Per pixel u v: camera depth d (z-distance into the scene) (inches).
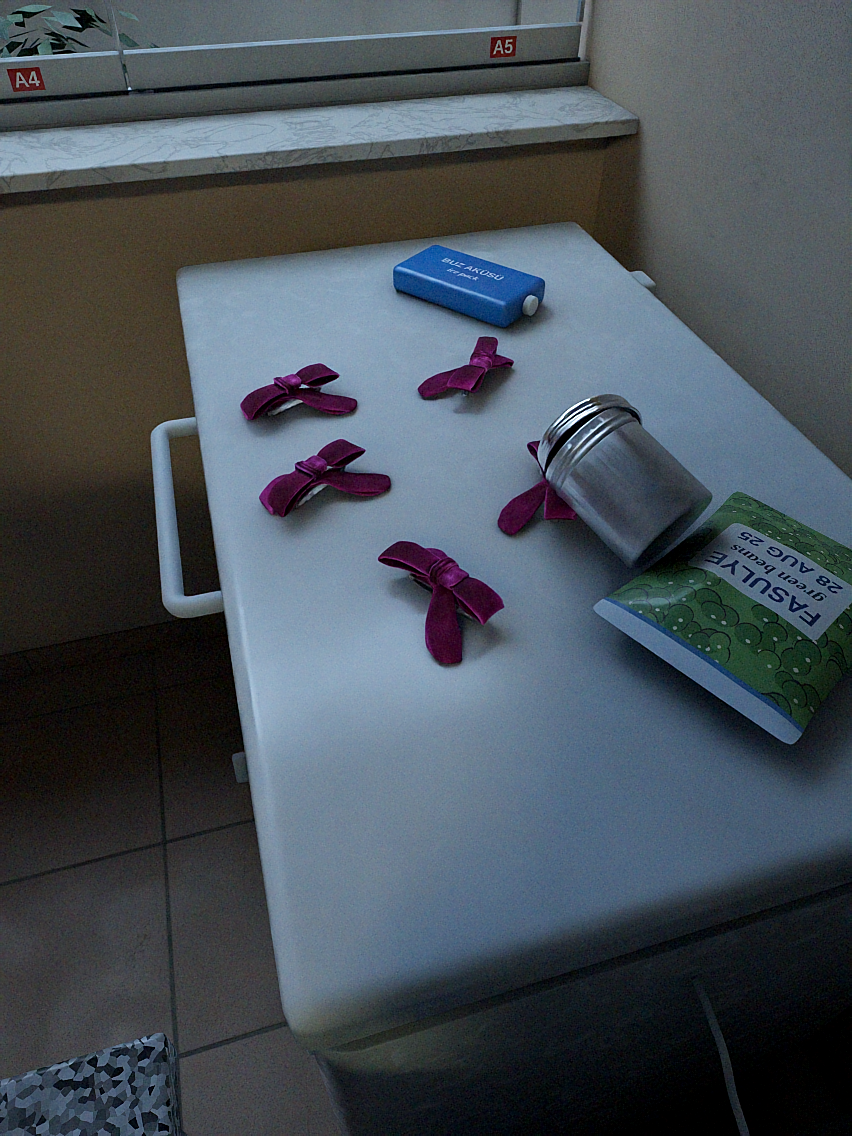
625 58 43.51
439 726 20.94
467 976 16.81
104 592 59.99
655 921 17.73
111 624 62.41
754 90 34.47
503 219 48.59
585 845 18.60
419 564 23.77
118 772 57.44
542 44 46.19
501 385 32.78
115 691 62.54
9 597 57.81
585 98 45.66
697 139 38.87
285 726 20.94
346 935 17.15
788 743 19.46
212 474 28.68
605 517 23.38
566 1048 23.75
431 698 21.58
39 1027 45.68
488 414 31.27
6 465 50.57
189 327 36.39
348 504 27.37
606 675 22.15
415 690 21.77
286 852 18.47
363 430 30.49
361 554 25.60
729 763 20.16
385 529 26.45
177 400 50.80
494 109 44.10
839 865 18.71
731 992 24.85
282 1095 43.33
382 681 21.99
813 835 18.79
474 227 48.42
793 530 24.30
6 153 38.78
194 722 60.49
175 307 46.66
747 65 34.59
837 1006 32.56
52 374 47.36
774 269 35.42
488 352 32.58
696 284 41.24
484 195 47.23
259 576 24.88
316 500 27.52
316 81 44.09
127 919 50.02
